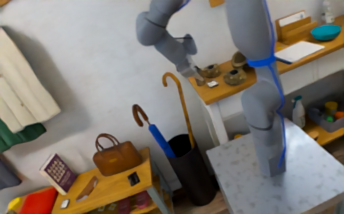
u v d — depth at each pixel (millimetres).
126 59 1069
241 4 439
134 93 1161
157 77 1140
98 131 1235
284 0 1052
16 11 878
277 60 948
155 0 518
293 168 669
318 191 571
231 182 719
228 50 1134
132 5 959
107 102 1160
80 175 1317
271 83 549
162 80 1132
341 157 1237
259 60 508
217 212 1277
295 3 1067
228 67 1079
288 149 740
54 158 1194
